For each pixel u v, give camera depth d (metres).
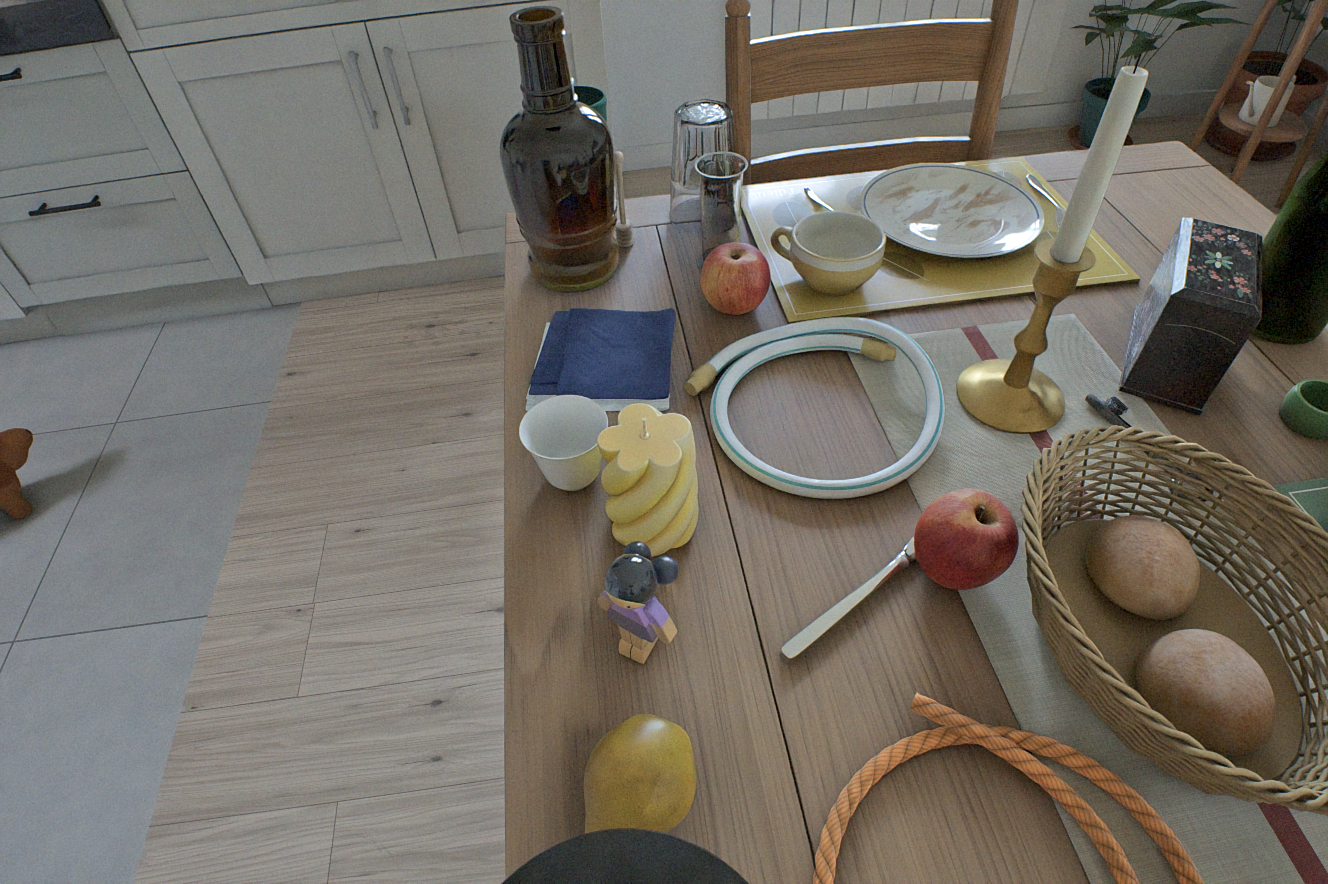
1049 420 0.644
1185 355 0.618
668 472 0.510
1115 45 2.422
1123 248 0.820
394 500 1.601
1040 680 0.495
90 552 1.545
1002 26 0.890
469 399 1.800
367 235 1.919
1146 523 0.517
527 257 0.861
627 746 0.421
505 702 0.505
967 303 0.766
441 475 1.642
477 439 1.710
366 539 1.535
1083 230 0.535
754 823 0.446
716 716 0.491
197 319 2.080
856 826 0.442
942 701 0.490
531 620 0.546
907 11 2.161
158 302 2.032
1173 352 0.622
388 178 1.810
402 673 1.331
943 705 0.466
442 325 1.999
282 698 1.308
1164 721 0.399
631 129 2.423
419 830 1.151
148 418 1.815
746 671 0.512
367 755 1.234
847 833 0.439
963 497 0.516
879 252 0.732
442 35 1.595
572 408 0.621
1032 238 0.801
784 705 0.494
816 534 0.585
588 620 0.544
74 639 1.405
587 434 0.632
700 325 0.763
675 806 0.413
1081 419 0.650
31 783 1.220
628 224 0.849
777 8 2.110
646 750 0.419
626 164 2.496
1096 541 0.530
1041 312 0.596
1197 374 0.624
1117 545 0.511
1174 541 0.502
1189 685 0.441
